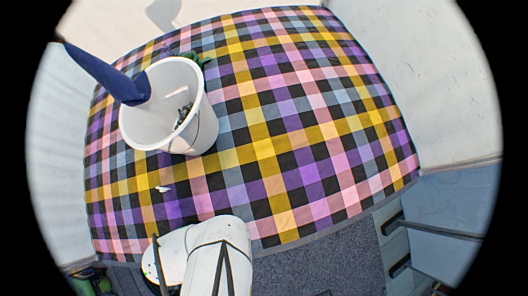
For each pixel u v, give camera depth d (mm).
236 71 643
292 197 518
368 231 1255
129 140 295
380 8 461
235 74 638
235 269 179
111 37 544
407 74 499
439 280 538
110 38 544
